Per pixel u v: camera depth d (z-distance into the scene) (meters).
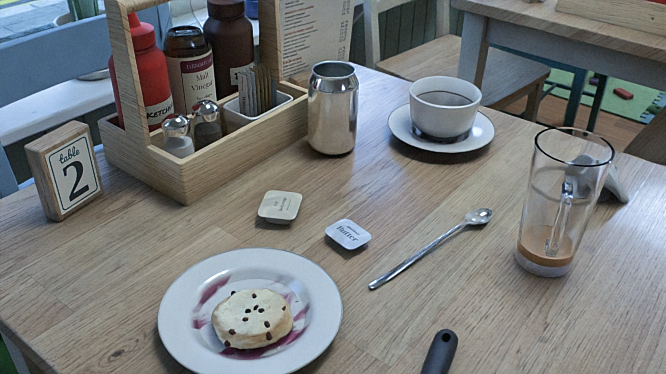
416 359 0.549
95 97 1.222
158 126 0.759
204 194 0.744
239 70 0.839
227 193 0.752
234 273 0.618
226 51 0.819
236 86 0.851
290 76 0.958
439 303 0.606
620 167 0.820
